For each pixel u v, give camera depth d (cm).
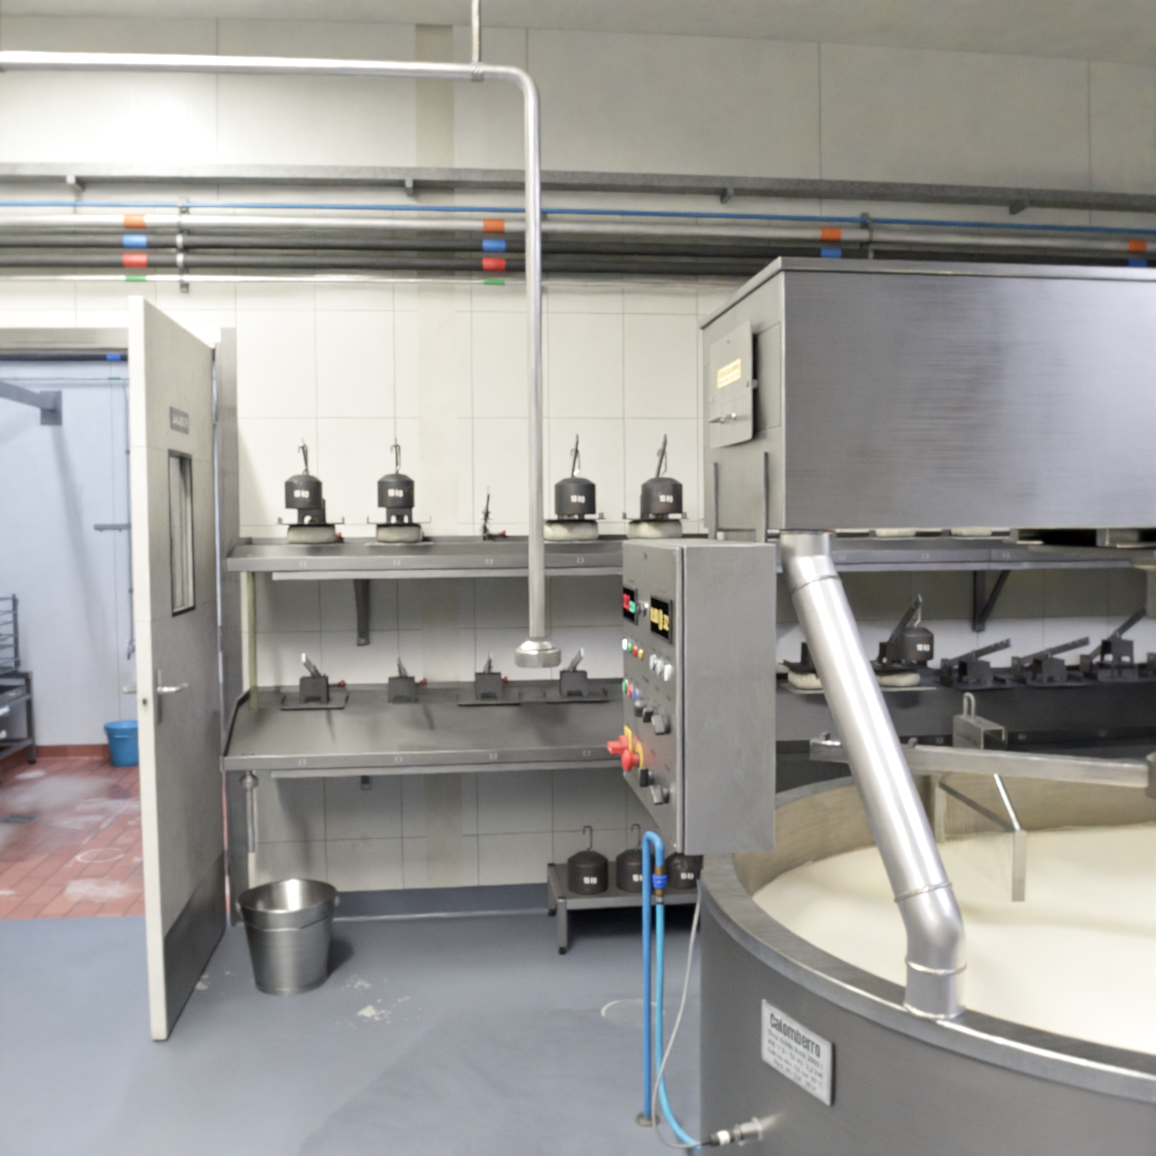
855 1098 151.3
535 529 181.8
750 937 172.3
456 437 418.2
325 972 365.3
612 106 419.4
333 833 419.7
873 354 162.6
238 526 409.9
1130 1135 126.1
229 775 413.8
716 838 163.7
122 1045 318.5
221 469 408.4
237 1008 344.3
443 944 398.1
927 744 377.5
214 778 398.5
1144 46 426.8
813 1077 157.7
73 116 396.4
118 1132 271.5
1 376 698.9
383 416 414.7
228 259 398.3
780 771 439.3
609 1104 286.1
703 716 162.6
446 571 369.3
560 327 421.0
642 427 426.4
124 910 432.6
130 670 717.0
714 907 188.1
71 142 396.8
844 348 162.1
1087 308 166.3
